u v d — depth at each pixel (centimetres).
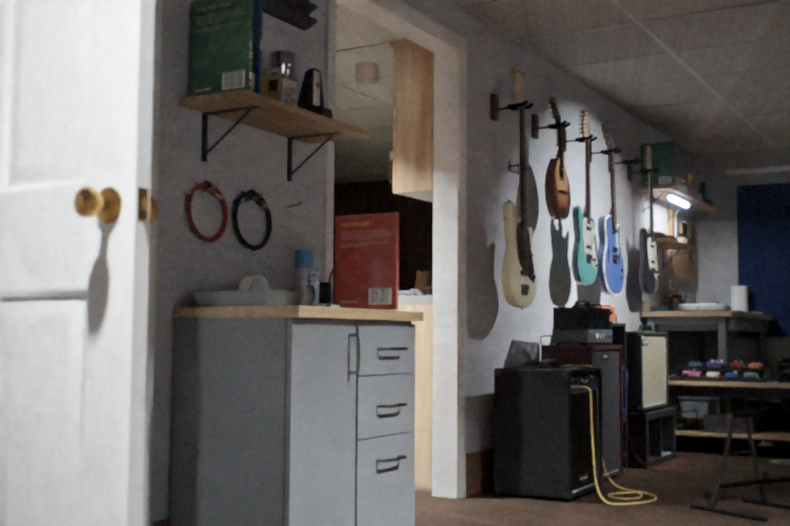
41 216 183.1
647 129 727.0
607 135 607.9
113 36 175.9
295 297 295.2
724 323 670.2
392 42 503.1
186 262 302.6
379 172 951.6
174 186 299.1
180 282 300.1
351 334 297.8
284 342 274.9
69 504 175.0
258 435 277.3
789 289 794.1
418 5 433.5
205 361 288.4
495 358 490.7
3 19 192.6
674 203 769.9
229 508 280.7
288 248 347.3
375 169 934.5
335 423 291.0
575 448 454.0
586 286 565.2
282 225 344.7
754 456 433.9
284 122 323.8
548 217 556.1
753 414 430.4
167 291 295.2
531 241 492.8
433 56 490.8
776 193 803.6
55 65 184.0
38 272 182.5
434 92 470.6
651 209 673.3
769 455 624.0
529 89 538.0
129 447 167.8
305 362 279.1
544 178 552.7
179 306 299.4
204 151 310.5
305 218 356.5
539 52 546.9
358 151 843.7
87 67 180.0
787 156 806.2
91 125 177.7
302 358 277.9
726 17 484.7
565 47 537.1
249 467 278.1
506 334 502.8
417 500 444.4
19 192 186.8
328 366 288.8
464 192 463.2
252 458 277.8
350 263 324.6
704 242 834.6
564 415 443.6
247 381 280.4
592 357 493.9
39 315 182.0
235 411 281.8
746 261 811.8
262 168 336.0
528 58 538.1
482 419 476.1
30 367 182.4
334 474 289.8
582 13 480.2
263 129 335.1
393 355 320.6
